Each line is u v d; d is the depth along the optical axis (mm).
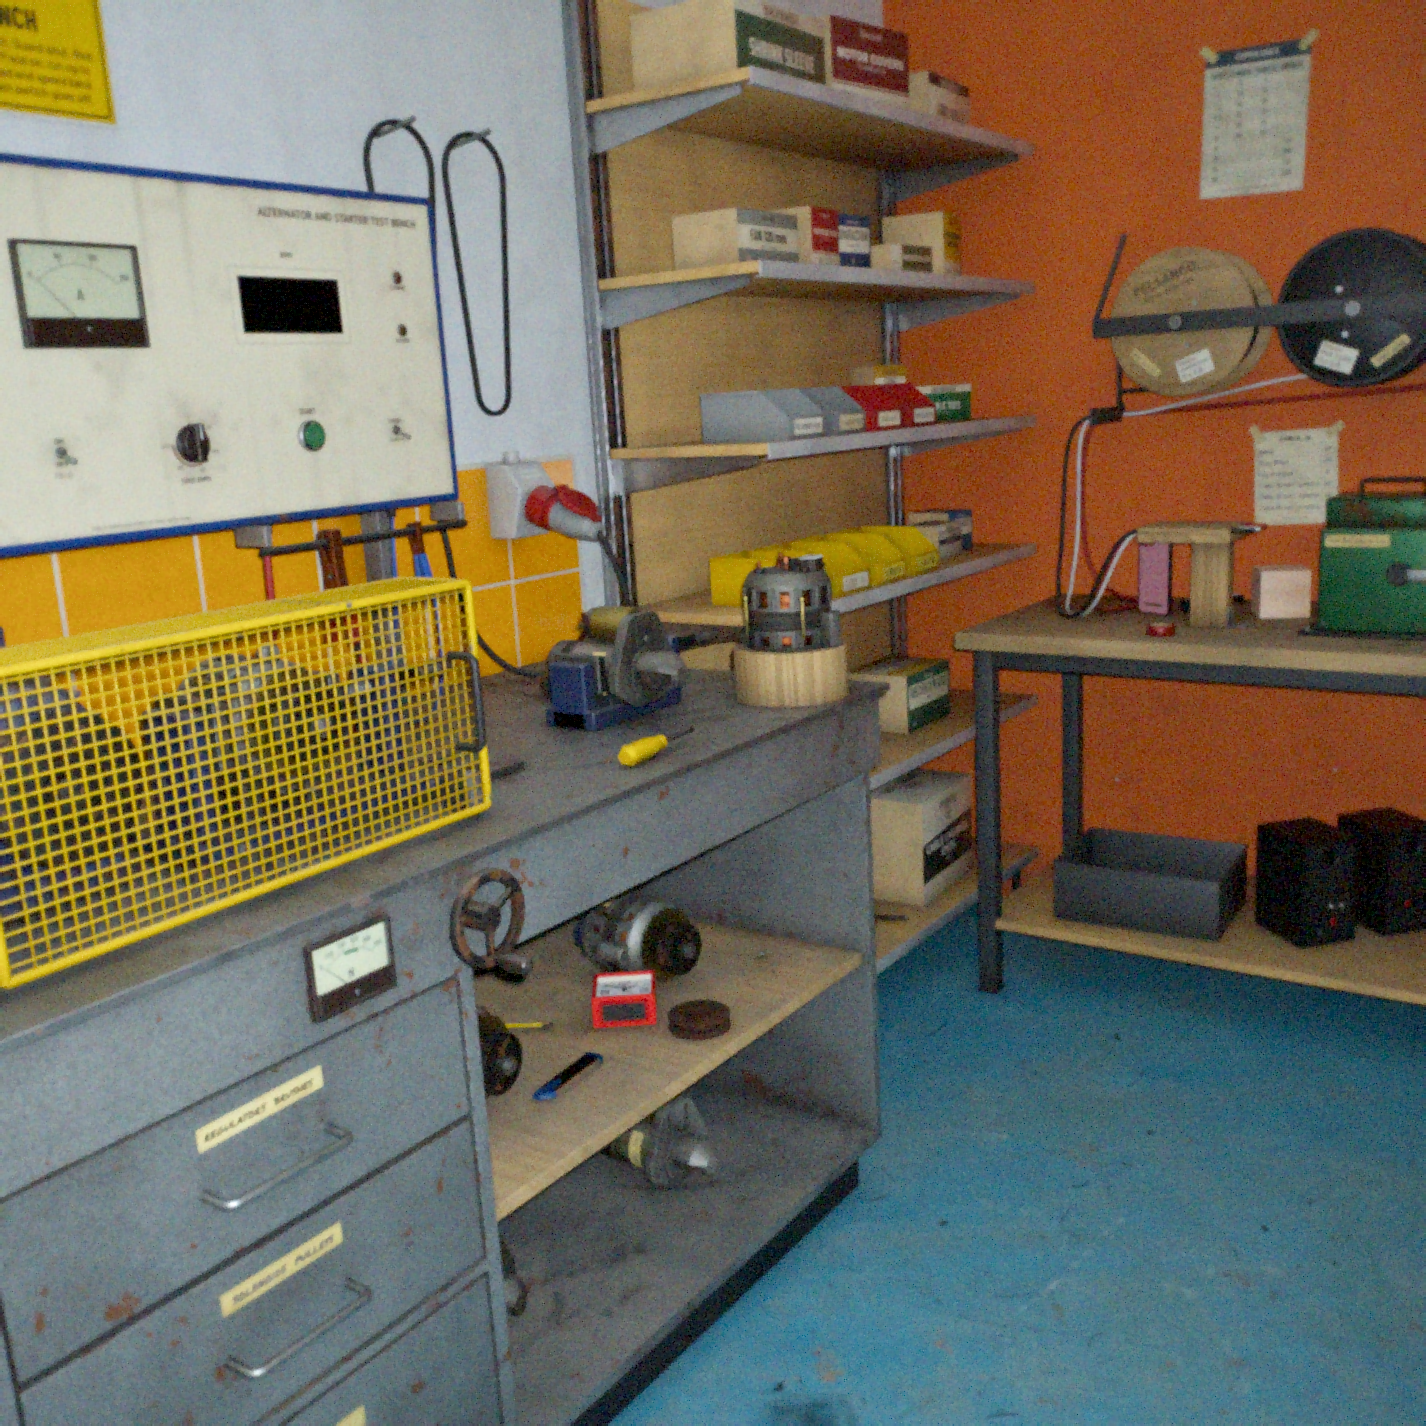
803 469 3212
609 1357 1824
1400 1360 1896
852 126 2773
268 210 1789
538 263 2483
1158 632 2765
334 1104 1390
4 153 1517
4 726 1267
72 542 1613
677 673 1948
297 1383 1380
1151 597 3025
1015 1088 2684
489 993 2209
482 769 1576
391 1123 1454
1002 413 3408
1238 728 3241
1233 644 2648
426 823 1575
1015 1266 2145
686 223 2519
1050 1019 2965
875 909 3200
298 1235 1367
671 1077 1900
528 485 2394
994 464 3446
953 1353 1960
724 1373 1946
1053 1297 2067
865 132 2846
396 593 1449
